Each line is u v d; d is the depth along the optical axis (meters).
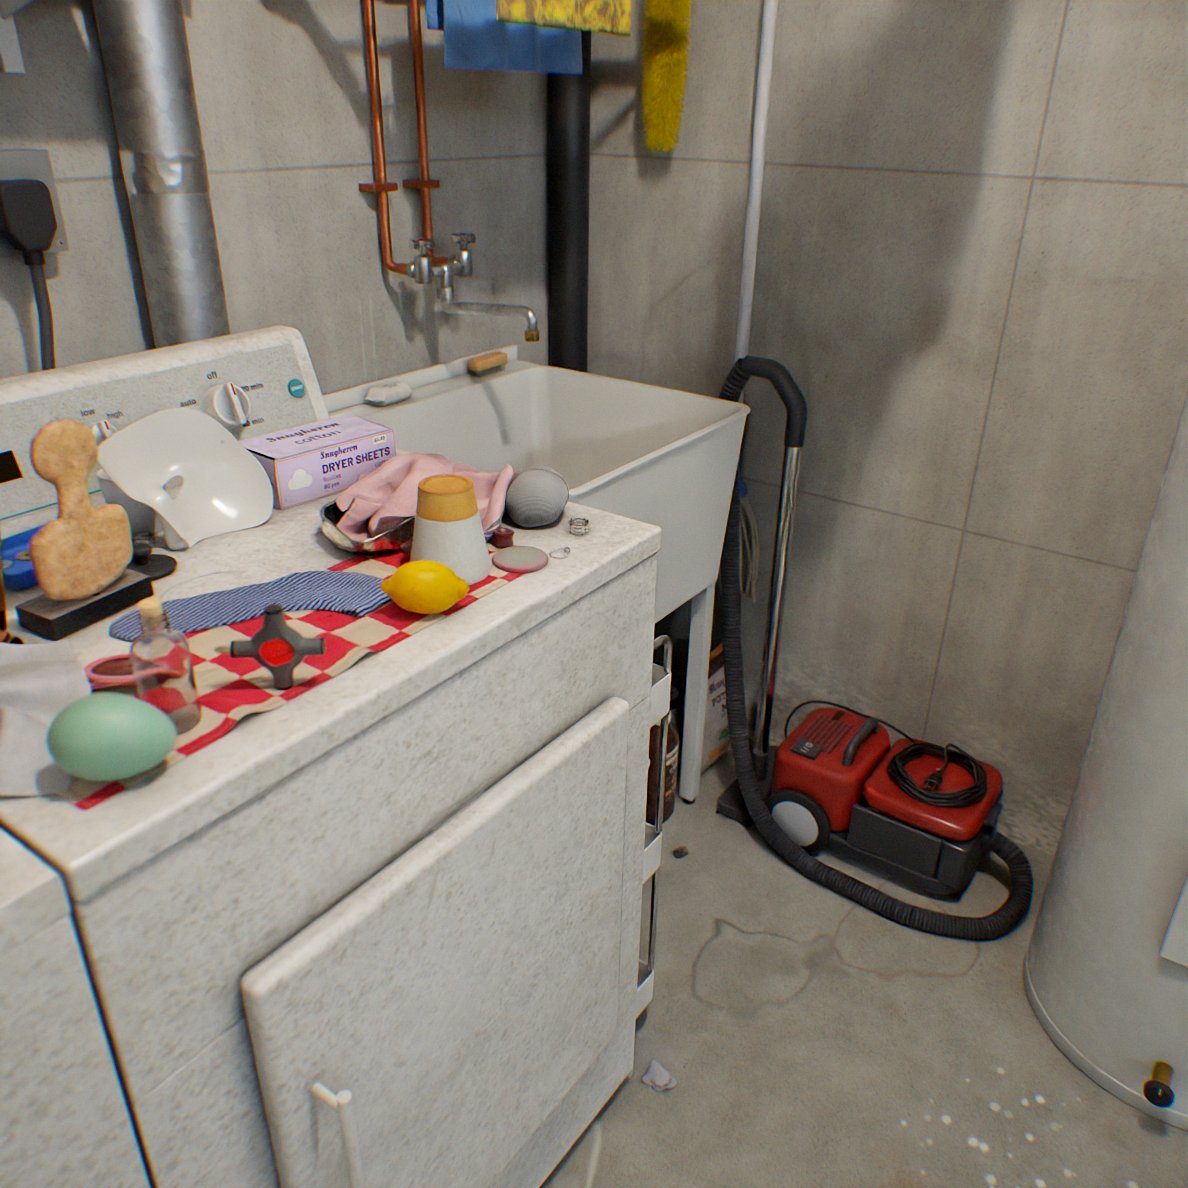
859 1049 1.571
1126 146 1.493
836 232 1.794
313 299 1.623
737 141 1.841
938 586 1.922
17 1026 0.603
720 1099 1.489
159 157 1.252
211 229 1.334
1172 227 1.496
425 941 0.891
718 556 1.837
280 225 1.535
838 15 1.663
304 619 0.889
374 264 1.706
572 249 2.020
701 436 1.603
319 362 1.668
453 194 1.811
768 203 1.849
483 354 1.950
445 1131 1.016
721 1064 1.543
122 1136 0.696
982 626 1.898
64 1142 0.656
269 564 0.994
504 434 1.952
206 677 0.798
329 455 1.147
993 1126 1.456
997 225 1.635
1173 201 1.484
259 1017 0.746
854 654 2.086
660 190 1.968
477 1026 1.010
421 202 1.754
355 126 1.598
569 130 1.921
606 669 1.089
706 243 1.951
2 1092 0.607
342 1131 0.801
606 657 1.082
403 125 1.676
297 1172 0.831
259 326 1.554
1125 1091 1.484
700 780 2.186
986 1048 1.576
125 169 1.271
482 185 1.865
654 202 1.985
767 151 1.815
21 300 1.259
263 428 1.283
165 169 1.260
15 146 1.206
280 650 0.767
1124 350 1.592
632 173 1.991
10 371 1.272
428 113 1.713
